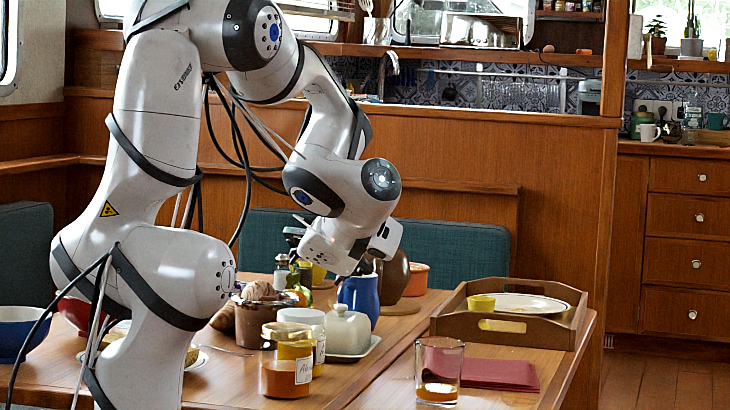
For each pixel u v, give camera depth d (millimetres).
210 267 1658
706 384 5355
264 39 1742
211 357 2189
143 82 1683
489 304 2437
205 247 1665
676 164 5669
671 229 5701
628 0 3327
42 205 3399
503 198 3404
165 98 1683
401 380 2098
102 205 1699
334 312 2291
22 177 3449
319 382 2060
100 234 1703
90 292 1708
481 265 3351
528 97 6218
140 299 1672
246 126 3593
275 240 3471
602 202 3385
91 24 3842
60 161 3525
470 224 3396
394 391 2028
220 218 3591
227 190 3578
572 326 2382
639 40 3333
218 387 2002
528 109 6243
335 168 2074
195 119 1716
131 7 1804
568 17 6214
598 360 3427
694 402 5062
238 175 3522
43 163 3435
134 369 1694
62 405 1940
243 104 1983
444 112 3449
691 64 5985
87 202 3678
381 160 2084
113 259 1687
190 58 1707
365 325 2268
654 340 5813
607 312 5800
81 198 3681
